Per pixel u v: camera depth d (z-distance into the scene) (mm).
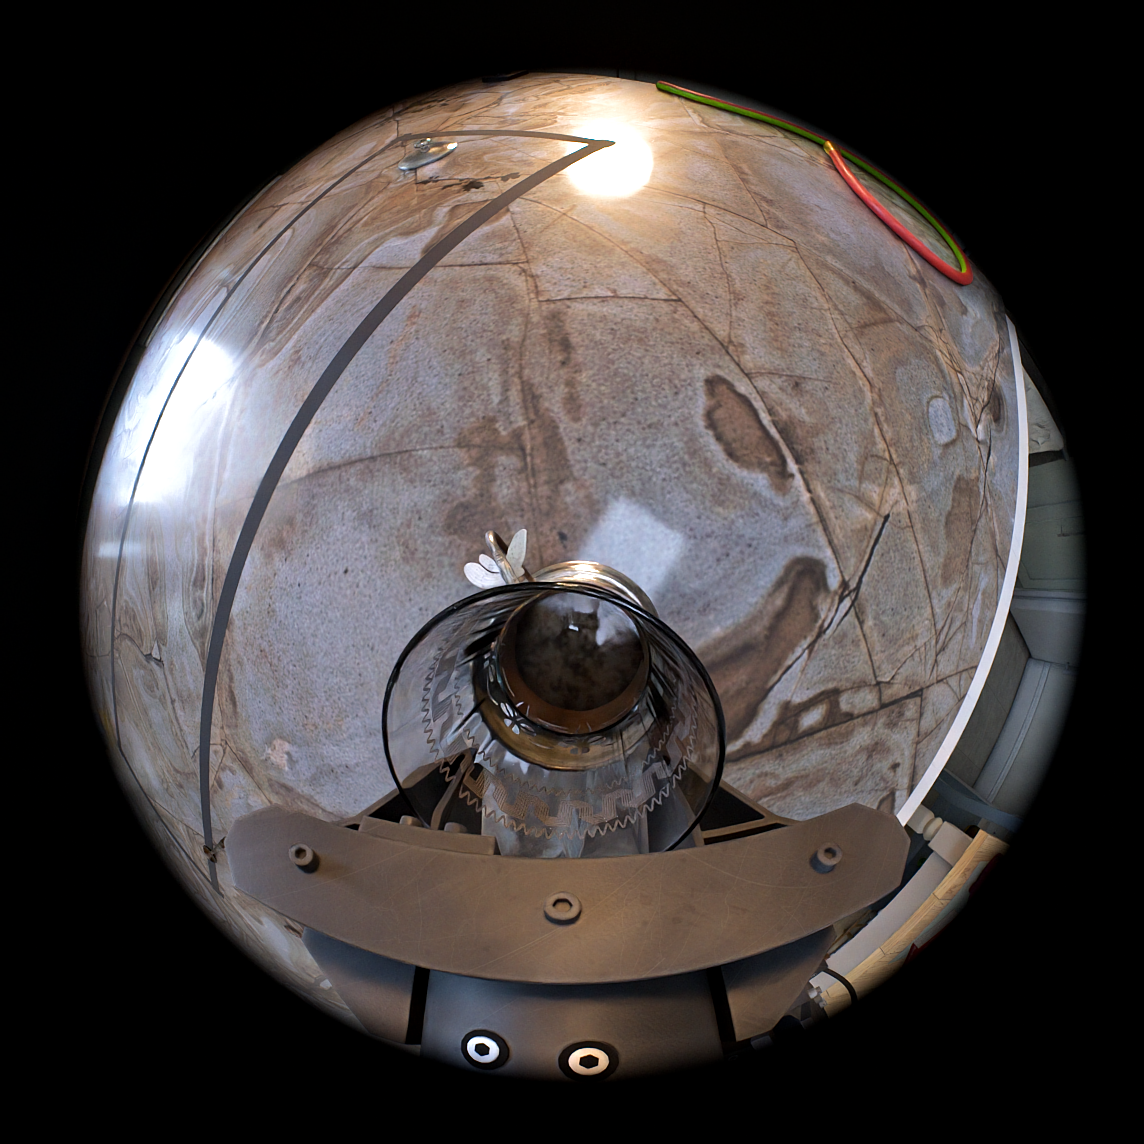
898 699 181
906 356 179
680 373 187
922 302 176
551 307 190
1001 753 873
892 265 177
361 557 194
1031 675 871
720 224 185
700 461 187
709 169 184
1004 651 958
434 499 192
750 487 185
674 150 185
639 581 188
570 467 189
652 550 188
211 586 201
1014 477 172
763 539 185
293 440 196
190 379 206
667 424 187
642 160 186
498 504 191
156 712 210
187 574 203
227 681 200
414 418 193
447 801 76
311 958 204
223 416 201
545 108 190
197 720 204
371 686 194
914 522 180
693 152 184
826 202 179
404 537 193
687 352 187
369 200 197
